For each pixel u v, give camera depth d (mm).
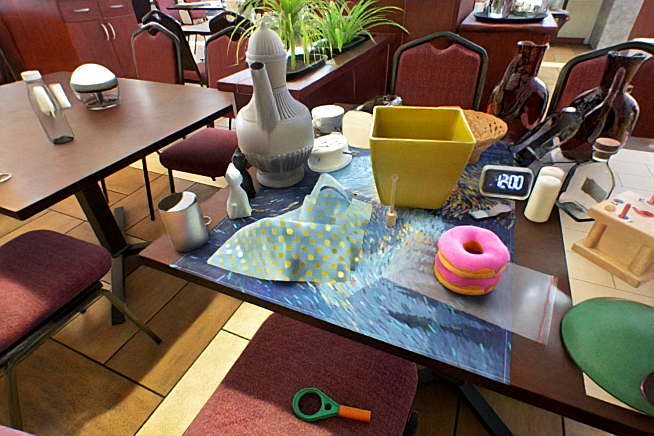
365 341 510
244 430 658
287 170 798
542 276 582
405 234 679
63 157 1005
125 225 2012
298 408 679
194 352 1334
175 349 1346
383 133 817
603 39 5147
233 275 600
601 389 426
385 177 696
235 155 726
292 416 675
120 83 1656
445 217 721
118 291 1535
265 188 834
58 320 975
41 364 1309
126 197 2261
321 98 1345
